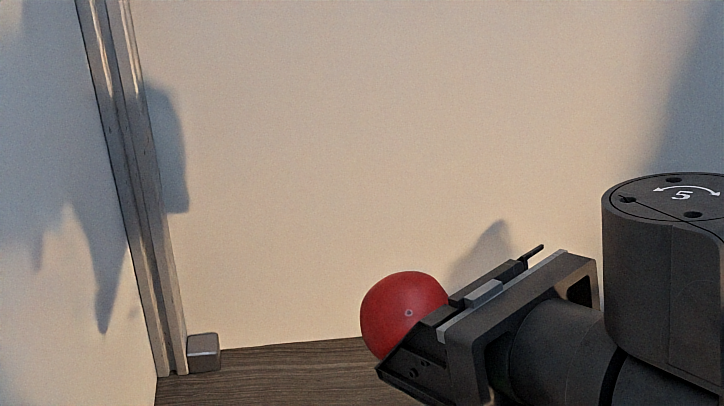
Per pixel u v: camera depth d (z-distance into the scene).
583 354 0.316
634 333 0.277
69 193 0.423
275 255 0.654
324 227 0.643
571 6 0.551
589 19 0.560
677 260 0.253
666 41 0.582
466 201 0.649
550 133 0.618
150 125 0.553
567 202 0.668
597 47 0.575
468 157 0.621
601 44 0.574
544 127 0.614
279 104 0.563
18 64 0.350
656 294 0.264
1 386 0.302
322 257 0.663
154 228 0.579
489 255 0.693
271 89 0.555
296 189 0.614
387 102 0.576
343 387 0.679
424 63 0.561
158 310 0.641
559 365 0.325
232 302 0.680
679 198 0.274
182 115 0.557
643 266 0.264
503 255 0.696
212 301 0.675
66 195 0.417
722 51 0.595
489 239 0.681
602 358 0.309
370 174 0.616
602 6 0.555
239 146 0.580
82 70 0.474
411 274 0.445
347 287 0.690
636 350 0.278
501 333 0.340
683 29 0.577
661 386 0.290
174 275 0.636
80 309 0.430
